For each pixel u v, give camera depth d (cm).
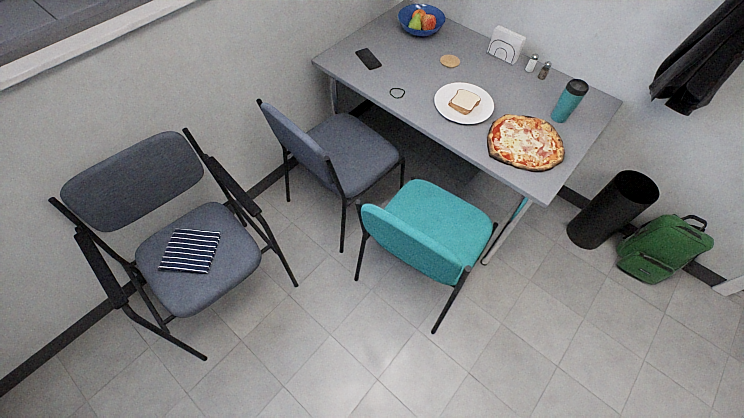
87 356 171.1
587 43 160.6
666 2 134.4
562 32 164.5
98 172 128.0
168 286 143.3
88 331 177.0
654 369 173.7
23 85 104.8
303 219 213.0
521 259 202.5
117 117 130.2
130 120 134.4
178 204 176.2
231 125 173.1
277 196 221.1
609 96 165.5
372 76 169.2
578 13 155.5
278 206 217.3
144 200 144.6
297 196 221.4
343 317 183.3
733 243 174.3
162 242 153.3
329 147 183.1
